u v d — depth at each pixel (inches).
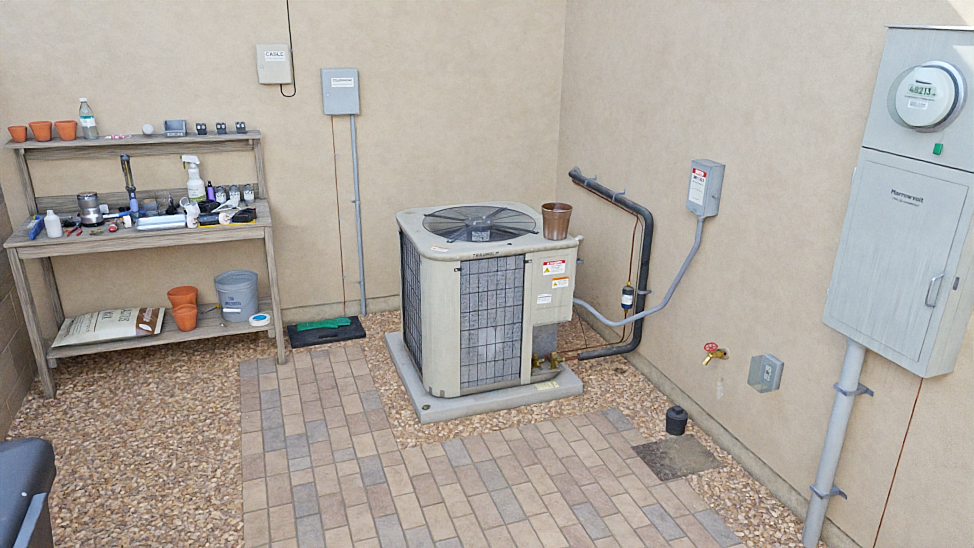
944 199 75.87
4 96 134.16
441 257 123.51
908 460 89.55
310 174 159.70
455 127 167.73
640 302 144.20
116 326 141.43
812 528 102.76
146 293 156.64
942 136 74.37
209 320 151.70
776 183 106.25
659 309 134.14
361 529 106.02
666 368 141.66
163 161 147.94
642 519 109.28
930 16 80.21
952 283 76.34
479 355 134.82
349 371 150.40
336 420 133.00
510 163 176.29
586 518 109.10
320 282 170.09
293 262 165.88
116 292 154.32
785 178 104.36
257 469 118.92
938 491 86.01
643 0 134.99
